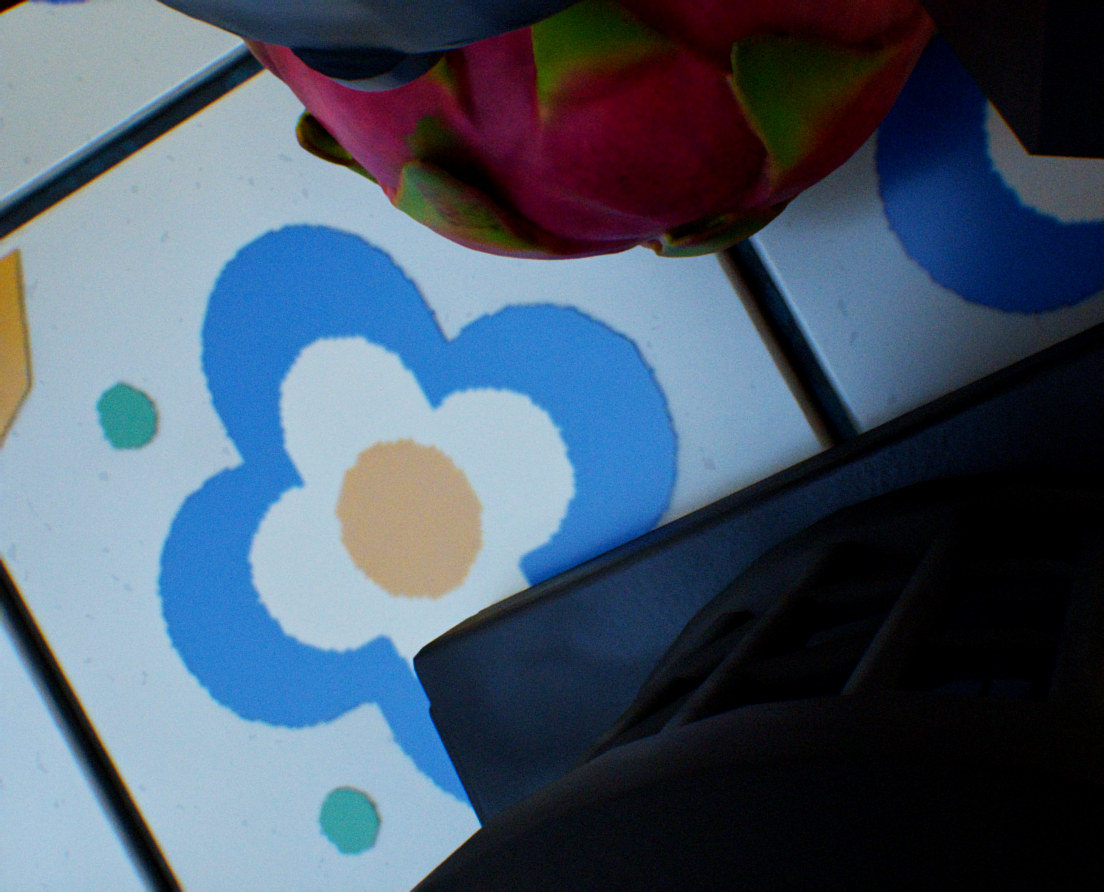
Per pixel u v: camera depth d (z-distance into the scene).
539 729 0.322
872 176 0.338
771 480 0.330
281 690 0.367
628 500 0.351
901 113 0.335
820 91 0.252
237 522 0.366
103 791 0.378
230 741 0.370
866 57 0.255
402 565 0.360
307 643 0.365
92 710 0.375
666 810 0.159
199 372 0.365
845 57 0.252
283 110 0.358
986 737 0.163
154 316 0.366
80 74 0.365
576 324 0.350
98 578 0.373
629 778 0.167
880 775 0.156
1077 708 0.186
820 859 0.152
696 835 0.156
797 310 0.343
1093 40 0.171
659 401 0.348
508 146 0.253
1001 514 0.292
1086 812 0.153
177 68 0.361
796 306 0.343
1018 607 0.305
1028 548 0.291
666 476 0.349
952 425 0.305
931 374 0.339
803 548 0.299
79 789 0.377
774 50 0.244
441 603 0.359
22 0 0.215
